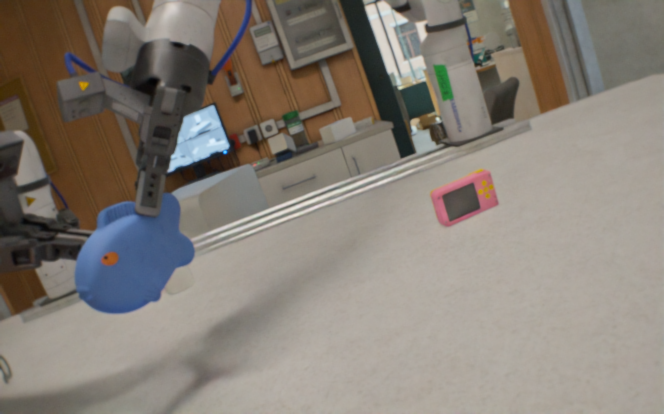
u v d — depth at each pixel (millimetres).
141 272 403
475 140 959
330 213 906
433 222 662
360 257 635
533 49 3211
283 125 2835
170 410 421
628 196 505
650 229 419
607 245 425
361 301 510
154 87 458
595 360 293
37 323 893
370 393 353
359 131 2618
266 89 2807
